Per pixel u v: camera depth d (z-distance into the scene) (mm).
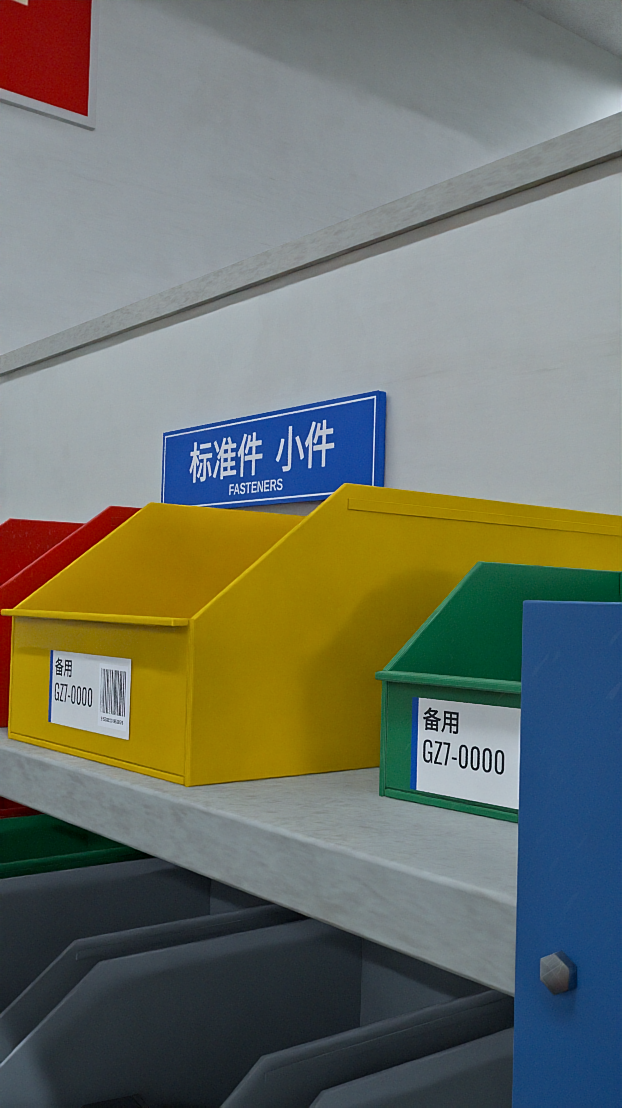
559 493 886
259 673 534
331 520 565
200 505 1282
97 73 2431
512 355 932
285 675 545
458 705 468
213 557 753
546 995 315
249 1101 611
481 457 955
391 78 2987
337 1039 651
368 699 580
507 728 449
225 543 760
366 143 2928
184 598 738
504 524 650
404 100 3017
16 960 992
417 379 1022
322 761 560
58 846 1289
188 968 815
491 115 3238
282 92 2753
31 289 2330
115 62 2459
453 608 531
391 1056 678
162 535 727
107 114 2446
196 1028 819
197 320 1328
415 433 1021
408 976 877
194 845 468
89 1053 764
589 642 308
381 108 2963
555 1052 311
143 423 1420
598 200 868
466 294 977
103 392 1511
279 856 421
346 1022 910
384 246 1066
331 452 1097
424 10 3068
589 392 867
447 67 3123
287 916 937
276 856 423
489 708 456
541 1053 315
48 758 587
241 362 1250
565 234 892
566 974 305
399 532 596
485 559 640
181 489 1317
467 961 344
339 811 460
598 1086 300
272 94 2734
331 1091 578
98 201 2431
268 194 2724
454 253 991
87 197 2414
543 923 317
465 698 466
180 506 737
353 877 387
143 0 2506
